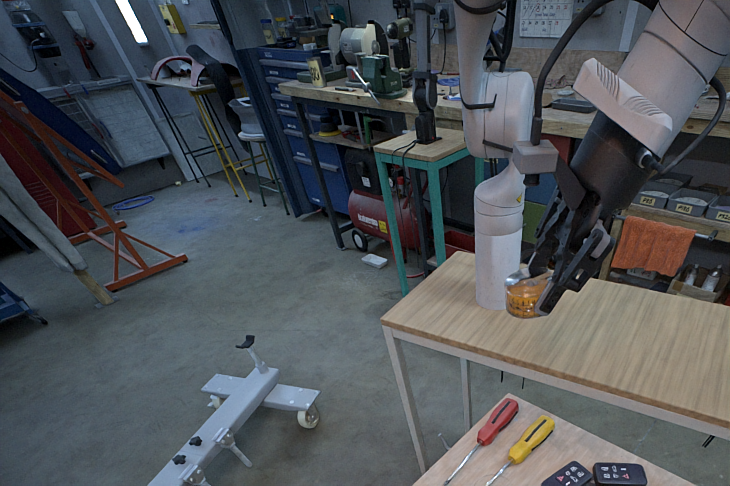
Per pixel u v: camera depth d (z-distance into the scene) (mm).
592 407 1736
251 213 3351
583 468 540
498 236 635
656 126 267
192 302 2464
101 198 3599
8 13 2771
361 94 1815
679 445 1582
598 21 1617
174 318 2356
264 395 1638
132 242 3084
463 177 2511
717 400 577
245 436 1722
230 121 2982
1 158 1796
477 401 1793
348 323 2238
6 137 2587
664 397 586
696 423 583
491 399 1797
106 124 3305
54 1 2890
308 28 1940
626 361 641
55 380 2032
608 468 539
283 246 2914
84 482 1602
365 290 2459
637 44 283
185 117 3736
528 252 2342
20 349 2224
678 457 1545
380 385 1892
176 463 1353
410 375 1928
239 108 2781
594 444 586
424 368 1957
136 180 3720
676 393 590
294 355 2072
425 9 1184
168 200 3646
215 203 3541
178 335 2240
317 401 1842
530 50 1817
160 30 3363
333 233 3018
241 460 1549
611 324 706
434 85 1321
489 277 699
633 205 1691
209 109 3760
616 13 1568
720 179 1712
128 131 3424
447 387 1861
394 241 1722
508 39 477
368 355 2044
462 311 755
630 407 621
